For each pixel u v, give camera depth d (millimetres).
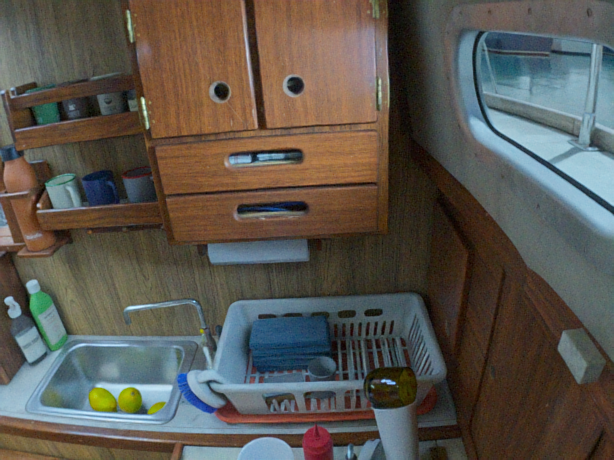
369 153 714
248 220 781
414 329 1142
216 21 618
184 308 1166
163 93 671
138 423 925
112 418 935
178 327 1199
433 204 1005
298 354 1025
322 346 1014
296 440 866
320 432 693
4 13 797
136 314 1182
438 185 772
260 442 776
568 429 423
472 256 758
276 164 735
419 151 873
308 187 754
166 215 794
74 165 974
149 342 1188
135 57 658
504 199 500
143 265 1103
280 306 1121
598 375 314
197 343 1180
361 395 964
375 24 621
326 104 677
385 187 759
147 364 1202
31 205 932
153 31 624
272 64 649
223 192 762
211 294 1141
